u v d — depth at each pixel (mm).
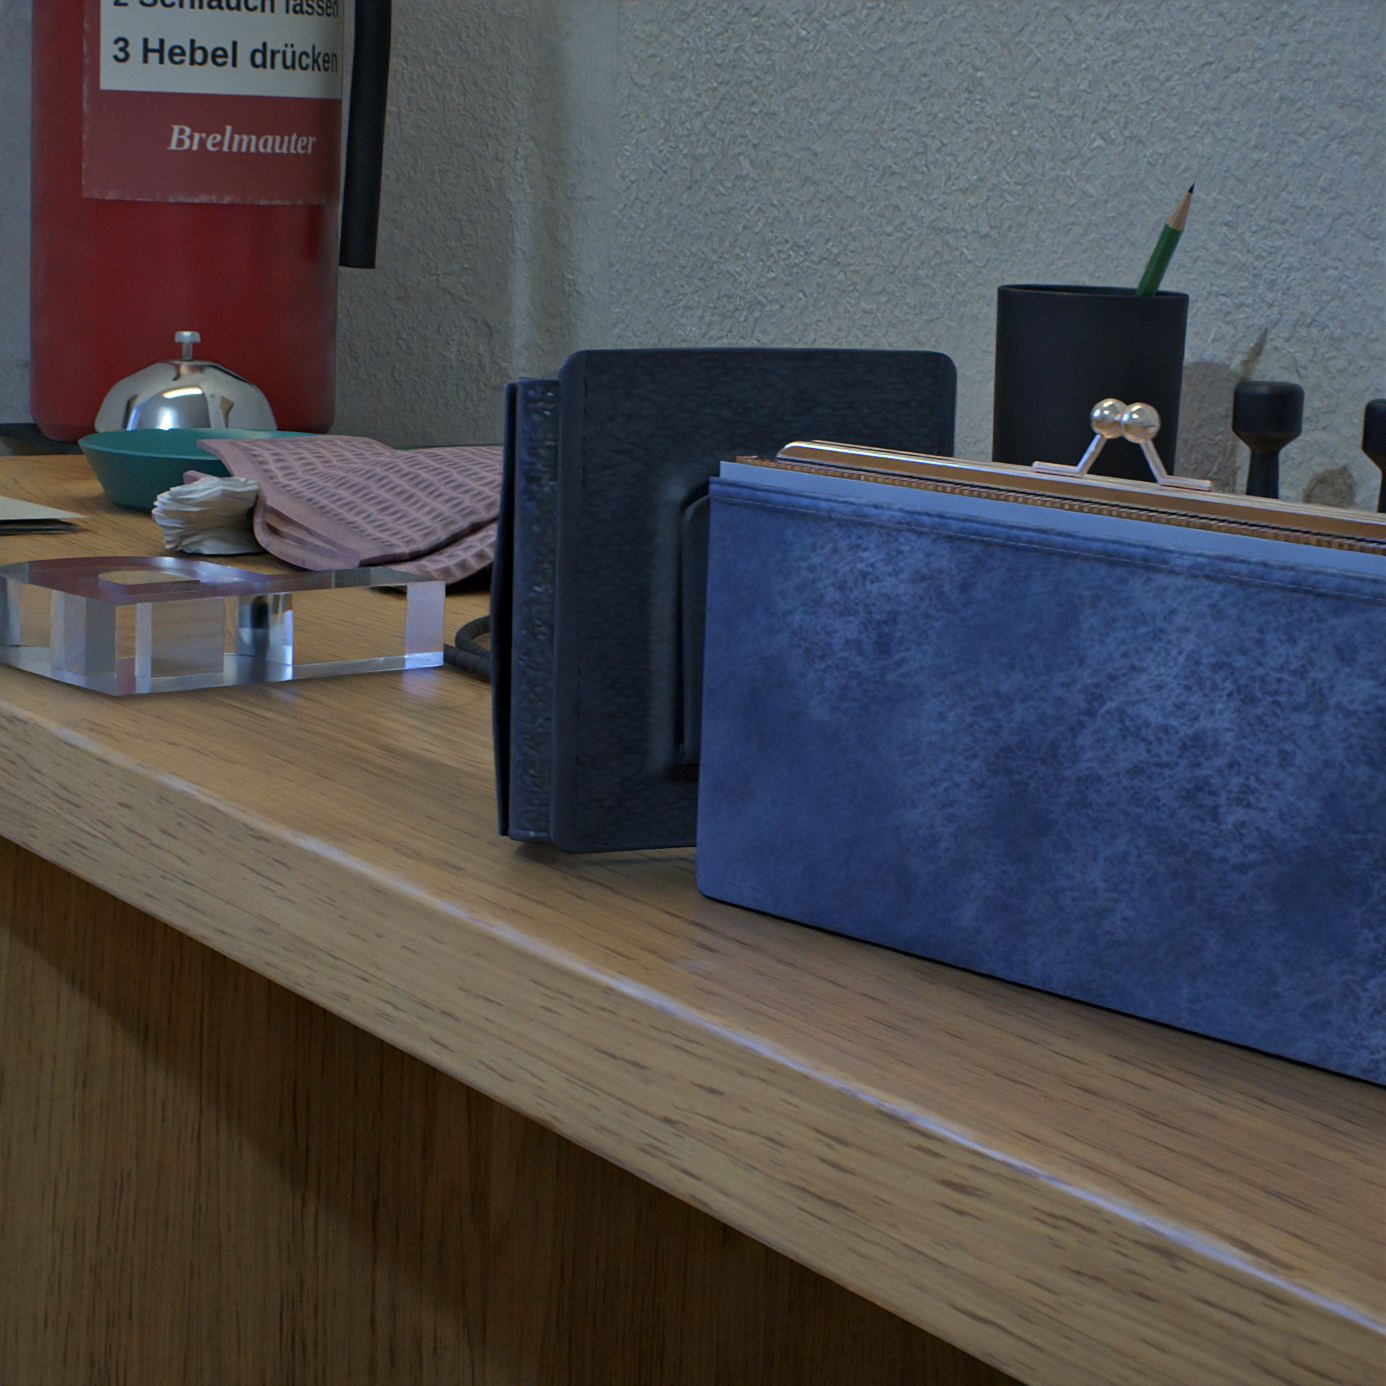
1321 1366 480
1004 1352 544
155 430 1406
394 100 1818
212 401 1460
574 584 719
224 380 1471
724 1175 612
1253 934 599
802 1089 588
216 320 1609
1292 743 588
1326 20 1409
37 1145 1194
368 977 728
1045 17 1565
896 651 656
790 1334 1392
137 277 1602
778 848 686
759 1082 600
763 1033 605
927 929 658
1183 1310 505
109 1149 1210
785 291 1759
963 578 642
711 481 691
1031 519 632
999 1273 543
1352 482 1413
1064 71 1556
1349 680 579
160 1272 1229
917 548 651
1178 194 1494
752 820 691
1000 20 1594
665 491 724
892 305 1680
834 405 740
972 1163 548
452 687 955
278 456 1300
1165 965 614
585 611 721
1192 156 1485
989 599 637
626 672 727
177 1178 1227
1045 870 633
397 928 715
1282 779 591
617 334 1904
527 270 1880
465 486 1190
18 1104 1188
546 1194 1315
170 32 1581
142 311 1605
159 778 819
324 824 766
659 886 717
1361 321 1403
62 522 1276
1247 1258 494
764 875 690
